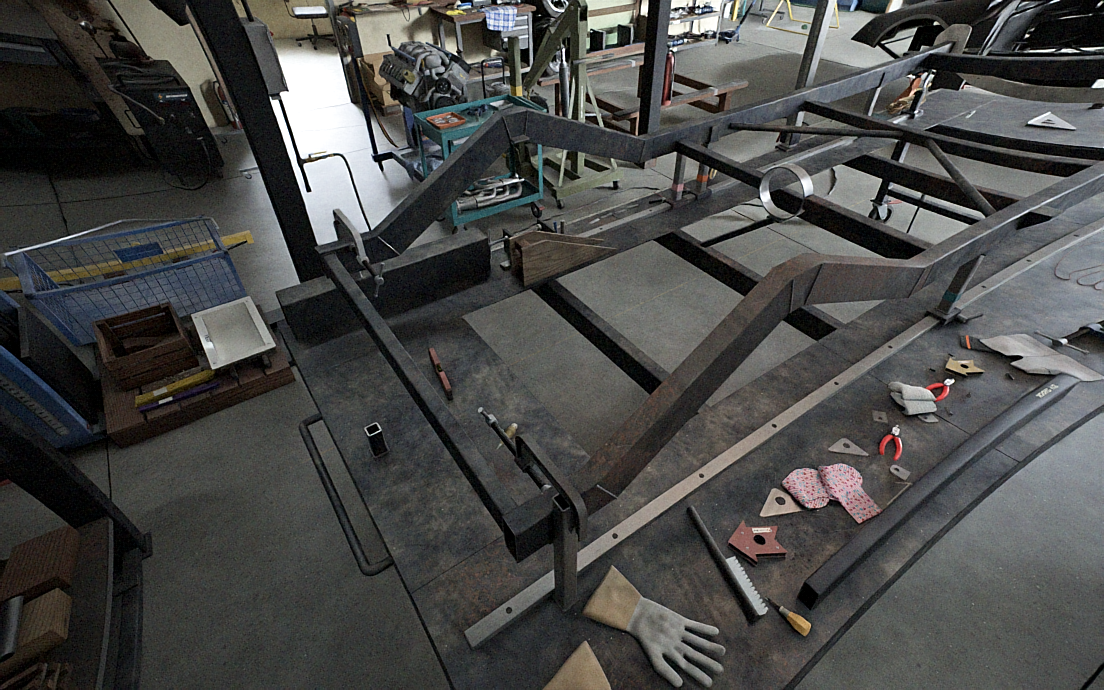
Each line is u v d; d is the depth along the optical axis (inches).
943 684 83.10
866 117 108.37
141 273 131.36
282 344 136.30
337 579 92.02
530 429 66.17
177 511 102.20
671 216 106.56
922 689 82.35
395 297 84.25
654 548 54.85
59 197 190.46
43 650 77.09
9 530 102.56
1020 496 105.73
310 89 286.43
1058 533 101.12
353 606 88.77
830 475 60.16
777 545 54.40
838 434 65.95
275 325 137.52
